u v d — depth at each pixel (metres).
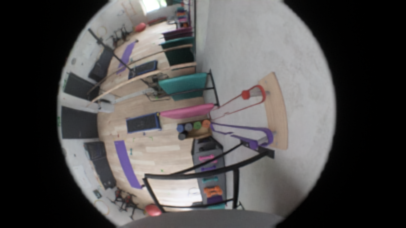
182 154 1.875
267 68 0.216
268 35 0.137
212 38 0.627
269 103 0.232
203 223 0.074
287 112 0.167
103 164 1.391
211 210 0.151
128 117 1.978
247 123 0.432
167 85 1.066
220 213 0.118
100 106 1.450
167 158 1.856
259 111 0.319
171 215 0.116
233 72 0.481
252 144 0.194
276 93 0.191
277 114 0.199
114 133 1.903
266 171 0.245
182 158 1.862
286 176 0.120
